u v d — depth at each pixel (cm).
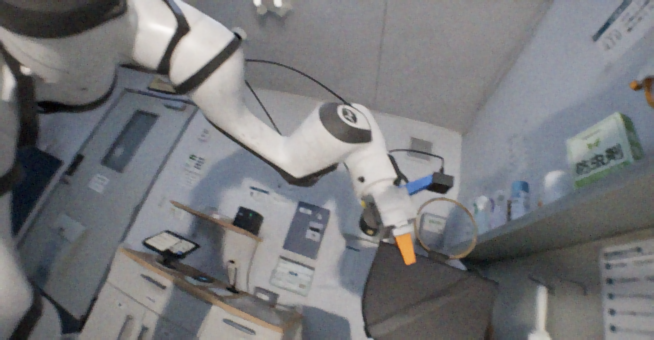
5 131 15.9
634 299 32.0
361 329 125.6
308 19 133.7
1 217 15.0
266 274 141.2
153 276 97.4
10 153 16.6
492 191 108.6
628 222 34.2
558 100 71.1
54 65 18.4
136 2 23.4
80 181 175.7
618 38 48.5
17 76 16.6
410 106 173.0
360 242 147.9
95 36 19.8
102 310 90.0
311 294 135.4
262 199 162.8
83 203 166.1
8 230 15.7
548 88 77.8
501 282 75.7
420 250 143.6
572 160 44.0
